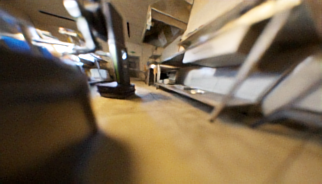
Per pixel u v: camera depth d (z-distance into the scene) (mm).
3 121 85
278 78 600
